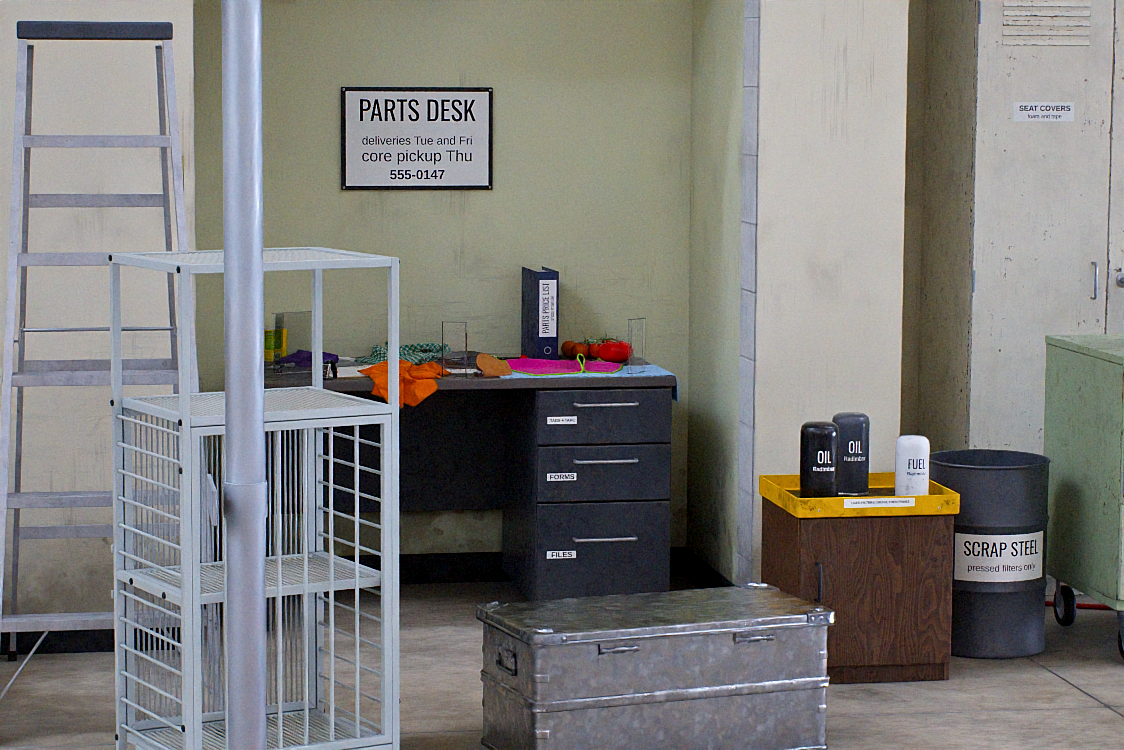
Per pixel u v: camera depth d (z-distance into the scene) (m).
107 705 7.306
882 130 8.200
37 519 7.890
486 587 8.971
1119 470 7.786
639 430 8.379
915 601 7.596
